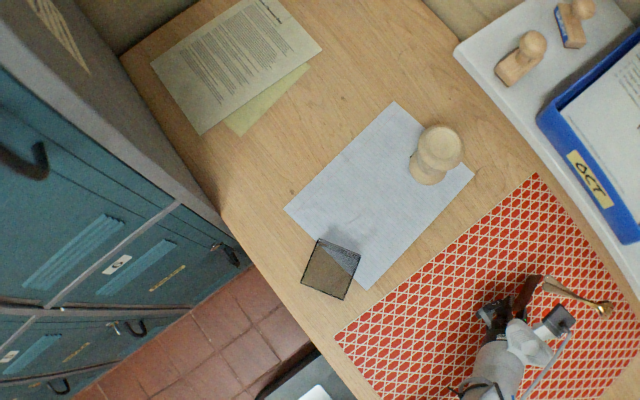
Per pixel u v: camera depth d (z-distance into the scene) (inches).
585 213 18.69
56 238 19.67
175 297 46.59
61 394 40.54
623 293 32.75
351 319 32.60
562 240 33.64
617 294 32.66
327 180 34.66
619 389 31.01
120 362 56.43
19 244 17.48
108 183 19.31
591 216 18.38
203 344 60.03
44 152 13.55
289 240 33.79
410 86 36.33
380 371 31.72
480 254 33.46
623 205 16.28
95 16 32.03
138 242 27.42
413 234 33.81
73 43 17.91
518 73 18.56
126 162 18.77
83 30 24.45
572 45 19.39
